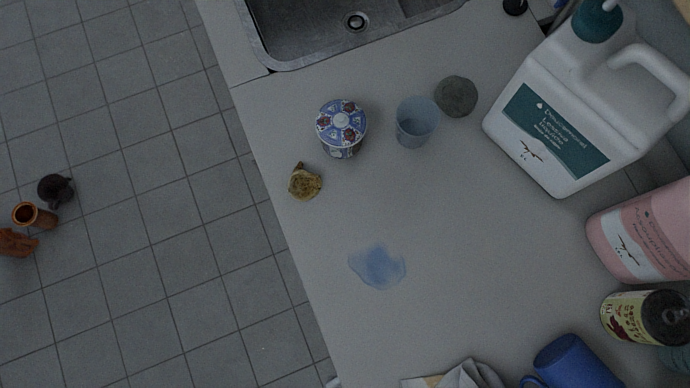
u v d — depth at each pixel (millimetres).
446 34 856
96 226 1683
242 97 826
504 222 768
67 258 1655
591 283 742
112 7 1912
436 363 713
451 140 804
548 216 770
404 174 789
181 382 1550
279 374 1555
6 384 1550
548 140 664
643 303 625
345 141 704
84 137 1770
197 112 1794
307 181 763
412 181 786
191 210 1697
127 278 1636
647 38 717
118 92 1816
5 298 1621
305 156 798
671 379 706
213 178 1727
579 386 630
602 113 556
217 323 1597
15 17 1902
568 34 547
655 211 586
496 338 722
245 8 869
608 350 717
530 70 593
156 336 1587
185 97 1810
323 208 775
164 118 1788
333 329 726
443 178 787
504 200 777
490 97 824
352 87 830
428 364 713
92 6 1914
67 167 1740
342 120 696
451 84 807
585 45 544
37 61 1851
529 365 712
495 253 755
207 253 1657
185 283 1631
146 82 1826
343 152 741
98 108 1799
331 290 741
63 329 1594
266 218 1688
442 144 802
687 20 359
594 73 558
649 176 786
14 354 1574
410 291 740
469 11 868
